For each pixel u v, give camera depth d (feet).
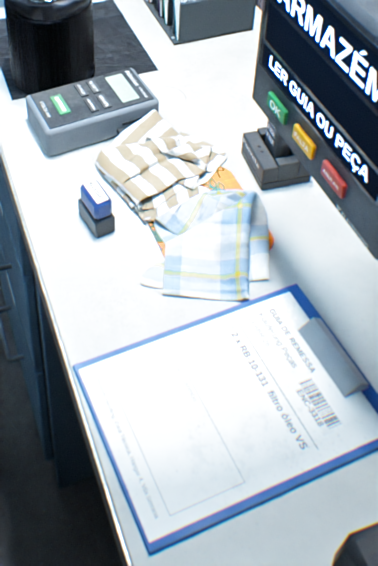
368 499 2.702
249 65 4.783
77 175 4.006
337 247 3.615
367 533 1.412
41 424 5.342
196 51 4.907
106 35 5.049
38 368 4.965
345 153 2.673
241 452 2.821
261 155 3.908
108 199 3.585
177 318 3.303
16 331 5.968
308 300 3.360
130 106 4.182
